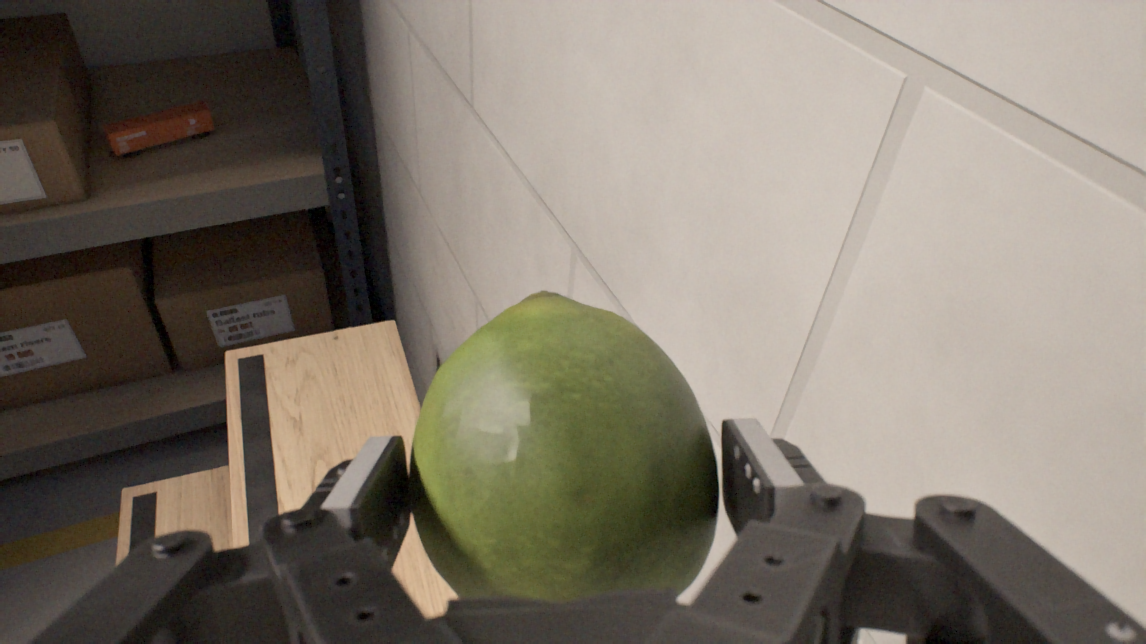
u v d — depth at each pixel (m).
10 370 1.175
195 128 1.116
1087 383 0.186
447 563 0.150
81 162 1.009
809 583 0.088
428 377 1.147
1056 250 0.185
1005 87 0.188
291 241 1.332
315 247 1.323
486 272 0.692
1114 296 0.175
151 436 1.253
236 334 1.299
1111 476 0.185
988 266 0.205
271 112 1.212
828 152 0.251
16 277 1.111
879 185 0.234
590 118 0.414
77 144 1.012
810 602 0.085
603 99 0.394
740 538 0.099
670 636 0.076
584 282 0.478
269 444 0.803
